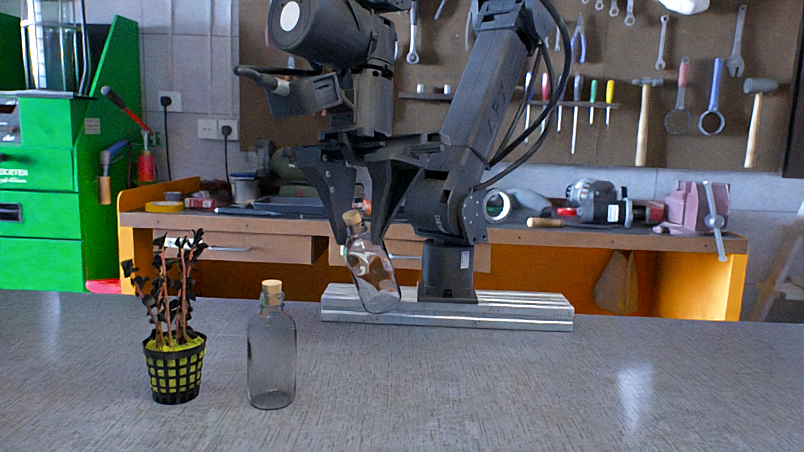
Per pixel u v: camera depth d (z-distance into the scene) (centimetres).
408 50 211.7
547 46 208.7
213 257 168.4
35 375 50.2
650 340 64.7
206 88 220.6
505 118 214.4
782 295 225.0
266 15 211.7
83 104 186.0
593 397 50.1
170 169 226.4
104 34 217.0
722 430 45.2
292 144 219.2
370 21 49.3
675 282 204.9
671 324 70.6
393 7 50.6
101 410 44.7
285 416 44.8
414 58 209.3
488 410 47.0
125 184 212.1
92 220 191.9
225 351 57.1
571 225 167.8
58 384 48.7
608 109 209.5
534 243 162.5
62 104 179.1
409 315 66.5
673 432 44.6
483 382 52.2
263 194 220.9
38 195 184.1
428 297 65.5
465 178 63.0
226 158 218.3
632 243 161.4
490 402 48.4
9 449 39.0
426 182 64.8
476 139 64.5
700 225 155.7
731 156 213.4
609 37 208.2
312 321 66.7
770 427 46.0
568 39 54.0
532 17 67.3
